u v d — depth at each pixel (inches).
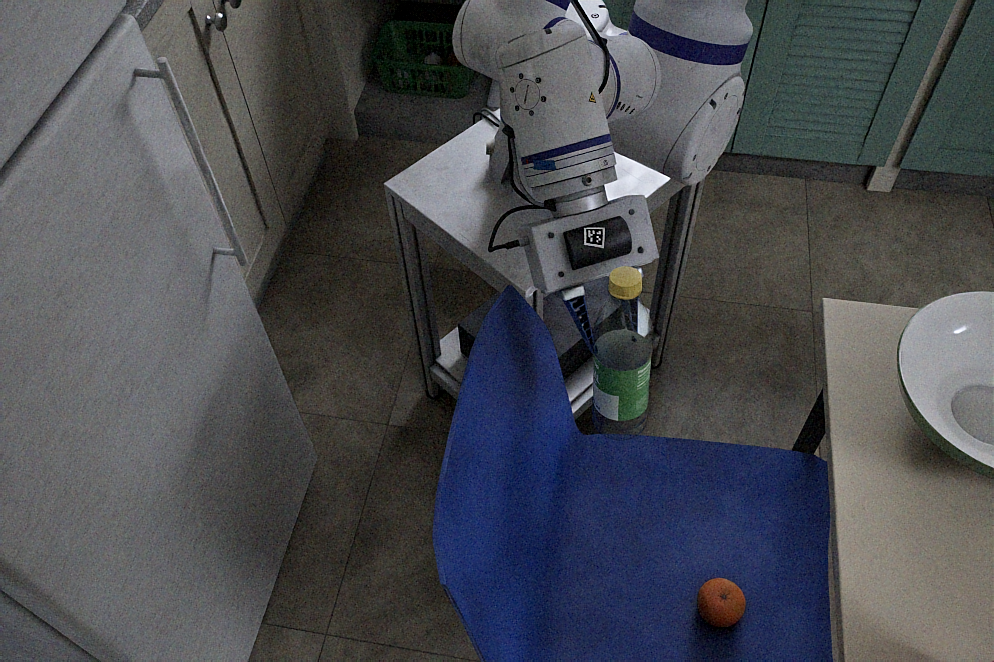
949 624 33.49
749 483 49.46
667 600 46.20
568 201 35.94
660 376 75.71
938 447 35.70
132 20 37.49
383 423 73.70
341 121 94.06
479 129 58.29
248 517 56.93
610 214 36.34
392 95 95.06
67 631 39.93
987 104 77.97
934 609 33.86
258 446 57.13
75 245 35.38
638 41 39.86
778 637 44.48
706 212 87.61
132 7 51.54
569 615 45.80
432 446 72.17
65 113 33.83
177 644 48.96
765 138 84.95
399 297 82.09
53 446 35.57
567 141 34.65
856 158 84.92
